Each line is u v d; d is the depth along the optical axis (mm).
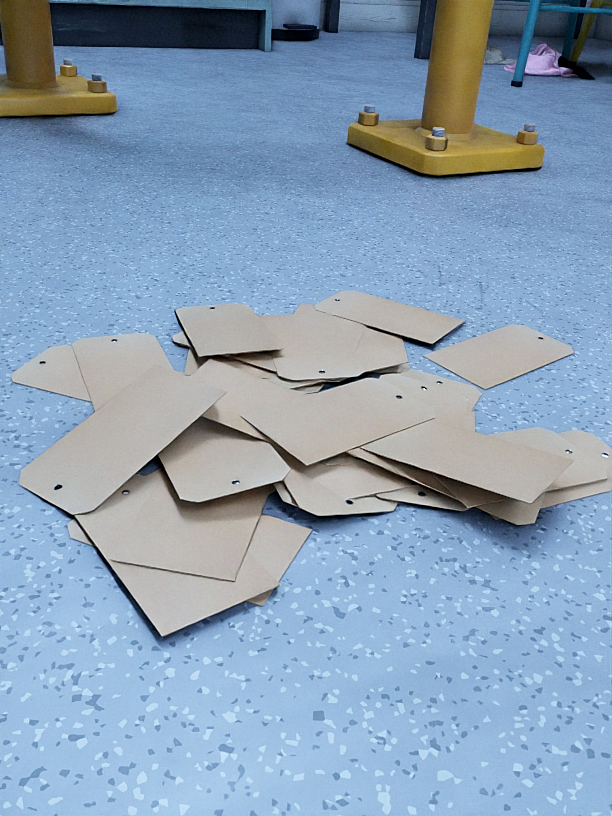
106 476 447
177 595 379
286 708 334
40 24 1283
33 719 322
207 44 2137
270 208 939
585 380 612
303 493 447
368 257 816
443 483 460
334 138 1289
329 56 2170
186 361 595
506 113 1592
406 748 322
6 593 380
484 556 427
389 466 470
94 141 1164
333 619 380
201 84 1647
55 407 527
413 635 375
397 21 2856
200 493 432
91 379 559
